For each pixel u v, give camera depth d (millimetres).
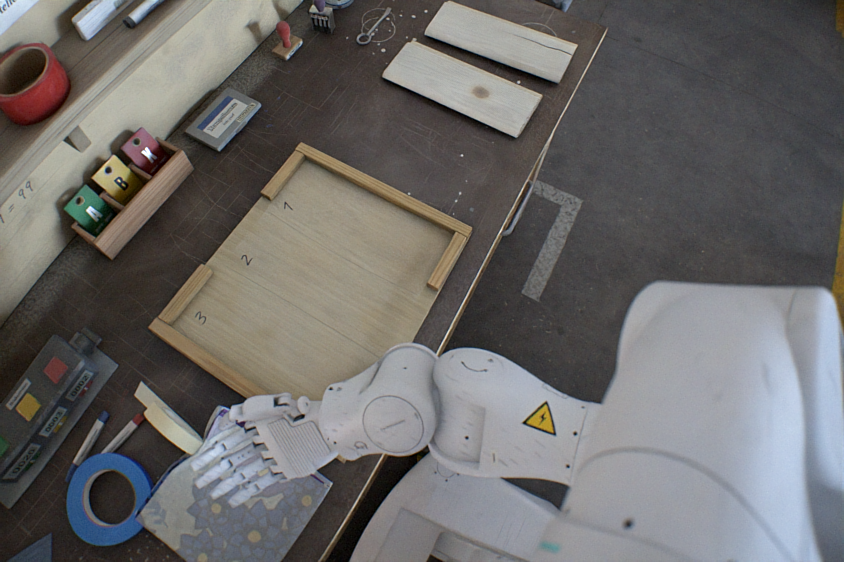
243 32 1114
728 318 238
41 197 835
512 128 1025
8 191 626
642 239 1902
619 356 289
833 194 1984
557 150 2108
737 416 200
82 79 706
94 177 886
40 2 696
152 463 740
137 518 668
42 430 716
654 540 179
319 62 1151
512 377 529
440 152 1024
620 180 2033
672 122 2176
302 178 981
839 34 2479
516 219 1039
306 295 864
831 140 2125
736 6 2557
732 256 1860
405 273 881
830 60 2378
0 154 643
